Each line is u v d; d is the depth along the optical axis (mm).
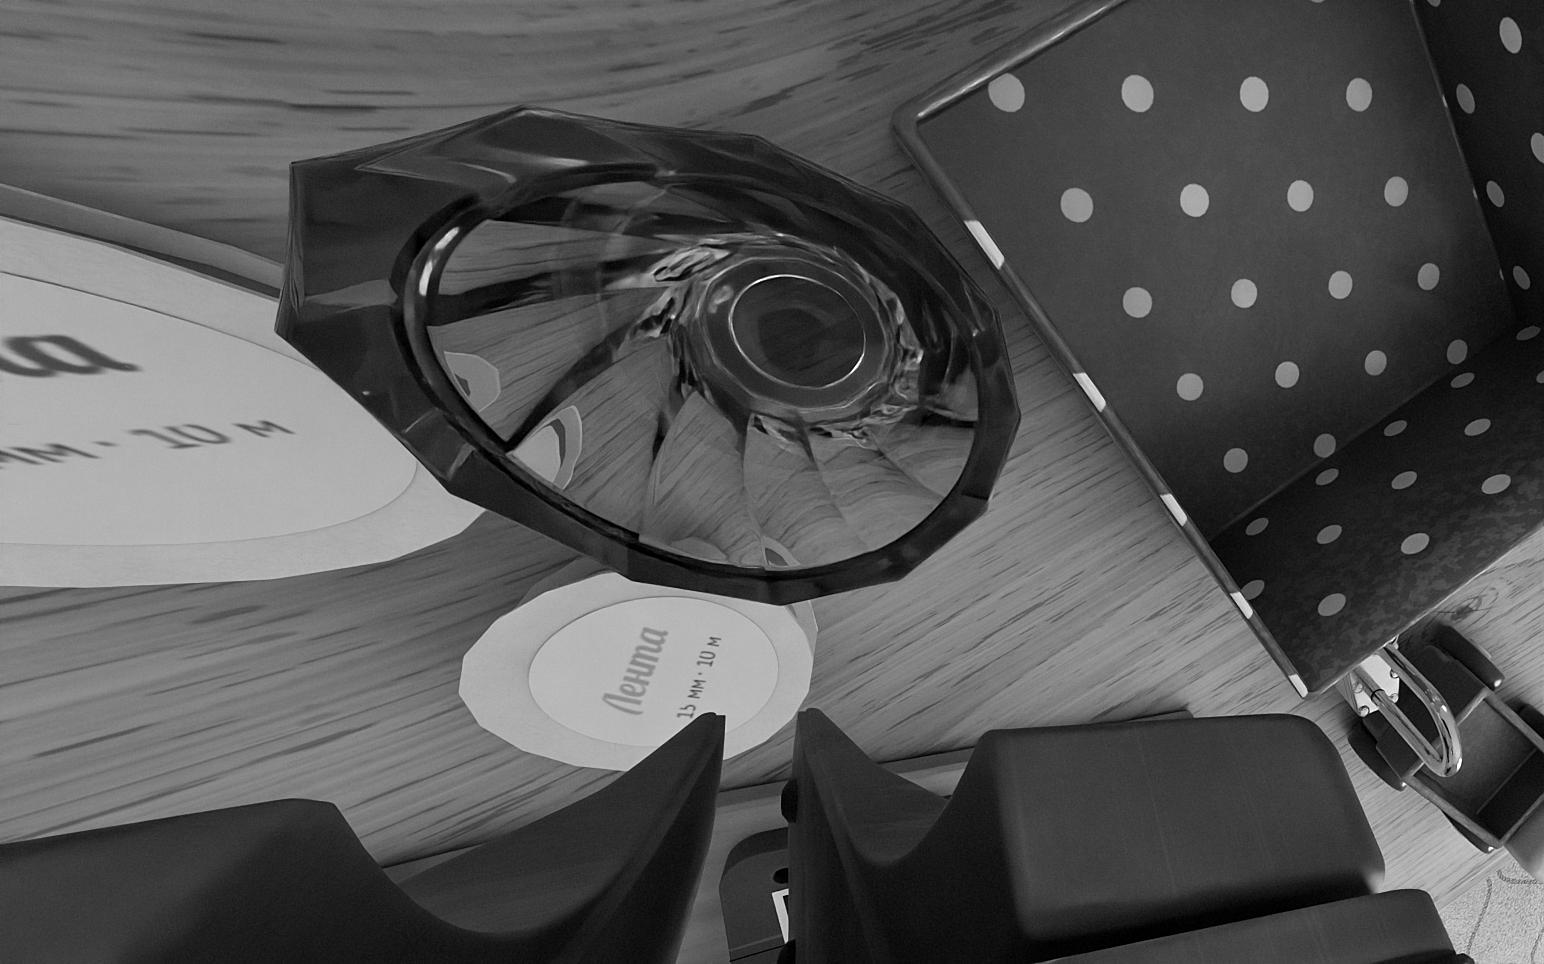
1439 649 368
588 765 224
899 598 259
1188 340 261
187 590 207
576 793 245
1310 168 256
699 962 269
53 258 174
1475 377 295
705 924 264
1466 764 354
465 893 68
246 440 184
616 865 71
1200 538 182
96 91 183
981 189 222
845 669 261
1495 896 1945
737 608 222
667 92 196
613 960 70
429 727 228
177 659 212
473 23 187
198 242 188
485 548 215
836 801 88
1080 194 232
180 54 183
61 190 186
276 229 190
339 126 188
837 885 76
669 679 223
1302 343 277
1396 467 274
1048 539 271
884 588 256
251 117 186
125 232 187
